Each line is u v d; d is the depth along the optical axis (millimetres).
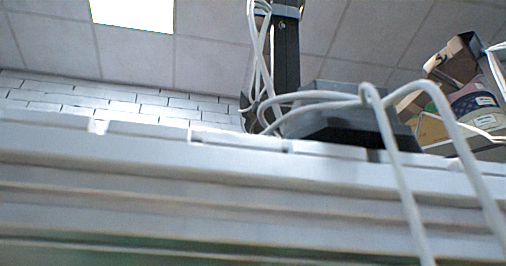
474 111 2330
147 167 205
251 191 217
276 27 530
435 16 2539
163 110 2910
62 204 200
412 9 2497
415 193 227
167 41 2691
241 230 201
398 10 2502
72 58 2807
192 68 2885
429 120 2440
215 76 2949
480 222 234
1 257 304
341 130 244
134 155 206
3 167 198
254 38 379
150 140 214
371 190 224
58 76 2933
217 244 199
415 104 810
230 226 201
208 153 216
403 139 252
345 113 263
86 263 315
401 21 2568
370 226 227
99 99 2863
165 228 194
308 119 264
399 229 229
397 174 168
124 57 2801
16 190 198
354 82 3002
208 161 212
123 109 2845
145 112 2866
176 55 2788
